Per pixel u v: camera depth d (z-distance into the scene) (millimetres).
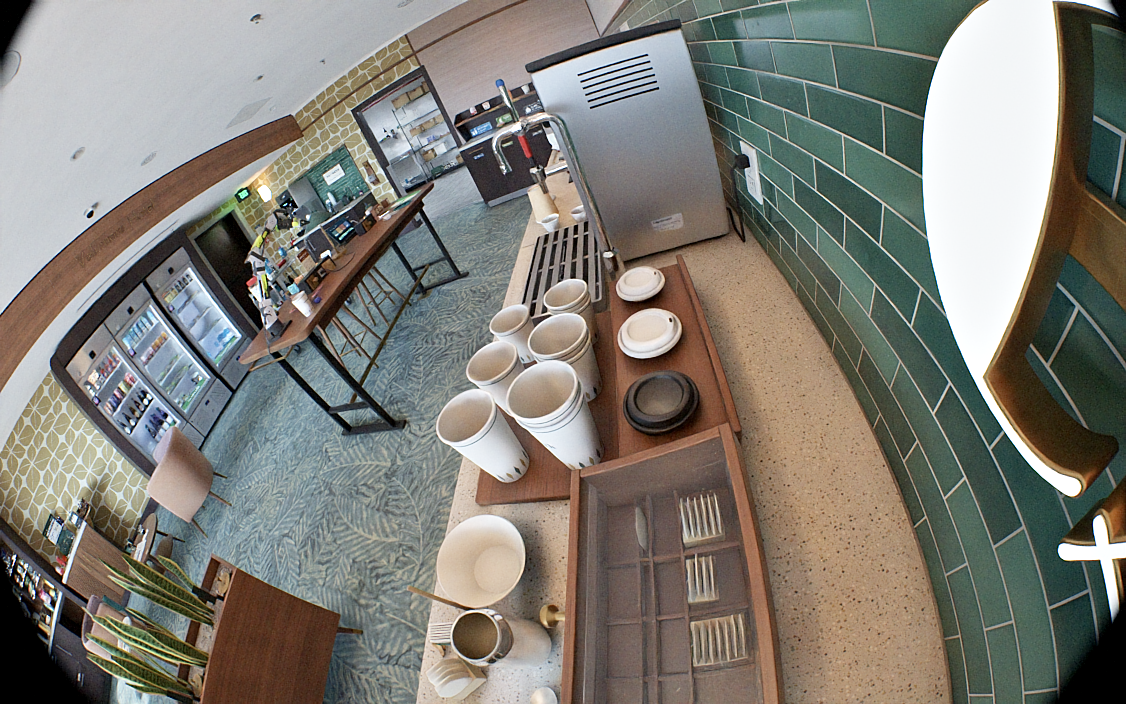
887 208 270
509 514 500
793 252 578
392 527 1564
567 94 649
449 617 388
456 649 258
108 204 1520
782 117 436
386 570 1370
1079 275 67
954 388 208
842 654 205
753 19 372
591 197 710
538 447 561
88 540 1051
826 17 228
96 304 1858
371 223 2608
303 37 2129
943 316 217
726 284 713
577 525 353
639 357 514
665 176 745
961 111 91
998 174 82
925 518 242
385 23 3047
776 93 420
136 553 1218
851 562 279
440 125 8014
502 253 3524
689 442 356
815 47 275
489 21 3724
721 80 622
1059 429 66
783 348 547
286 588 1353
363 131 4587
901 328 291
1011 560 99
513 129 594
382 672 948
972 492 171
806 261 529
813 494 363
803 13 260
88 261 1394
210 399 3305
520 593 398
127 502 1985
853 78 241
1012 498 118
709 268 771
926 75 149
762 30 366
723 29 487
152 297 2781
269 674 602
